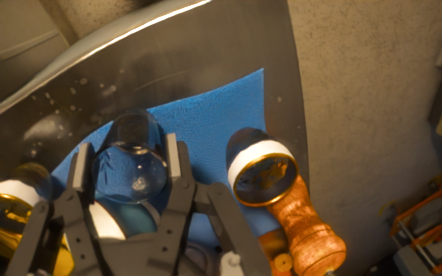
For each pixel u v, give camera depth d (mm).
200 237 314
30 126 164
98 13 780
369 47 1121
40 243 103
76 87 157
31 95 149
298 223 200
